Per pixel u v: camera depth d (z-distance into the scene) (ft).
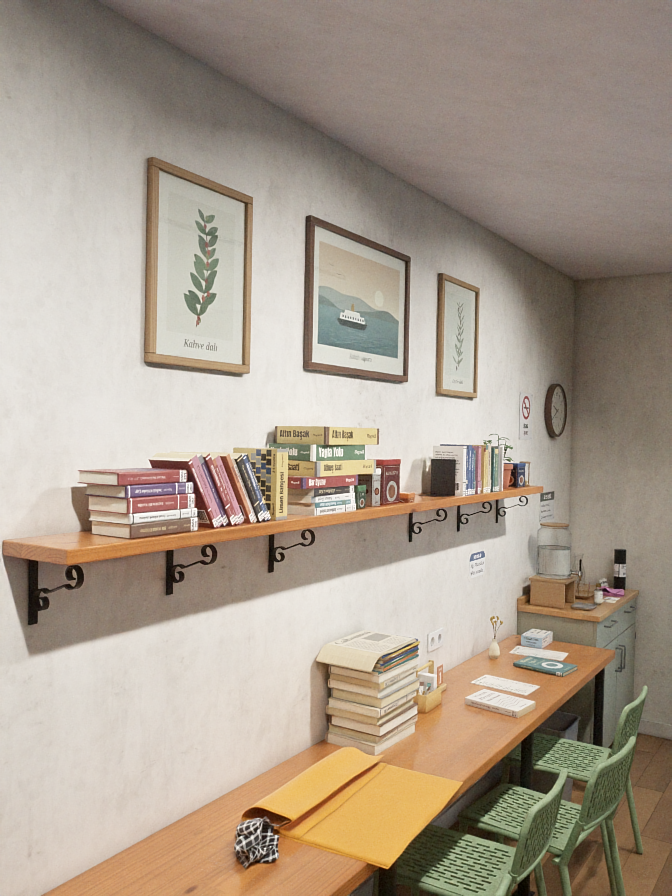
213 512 6.593
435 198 11.347
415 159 9.764
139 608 6.820
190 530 6.355
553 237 13.419
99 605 6.455
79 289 6.210
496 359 13.414
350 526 9.651
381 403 10.205
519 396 14.374
